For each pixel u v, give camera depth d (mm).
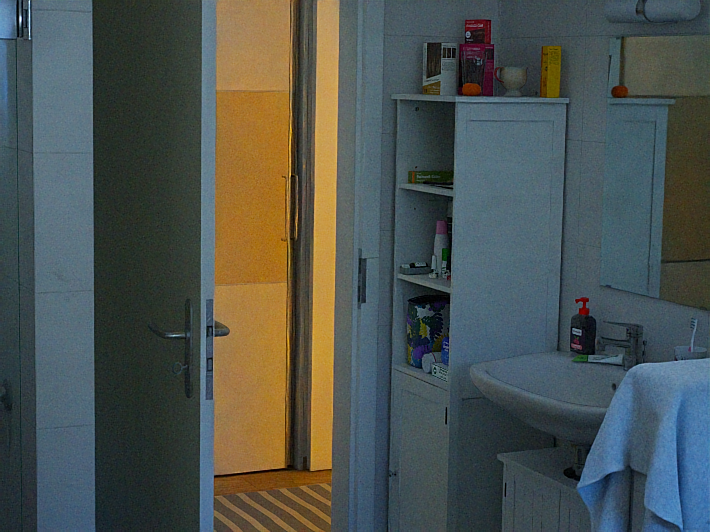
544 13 4355
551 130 4246
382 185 4483
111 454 3971
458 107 4097
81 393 3185
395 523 4559
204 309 3301
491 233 4202
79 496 3212
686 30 3760
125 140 3741
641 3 3779
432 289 4549
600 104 4116
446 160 4513
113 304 3895
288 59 5866
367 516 4591
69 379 3169
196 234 3300
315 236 5943
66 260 3132
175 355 3464
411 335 4456
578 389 4007
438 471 4289
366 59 4389
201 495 3356
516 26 4499
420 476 4404
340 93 4524
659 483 2589
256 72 5814
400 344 4524
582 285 4233
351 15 4431
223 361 5910
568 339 4310
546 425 3665
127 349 3801
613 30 4046
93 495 3226
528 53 4444
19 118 3175
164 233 3498
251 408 5990
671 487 2585
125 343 3814
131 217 3723
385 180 4485
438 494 4295
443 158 4507
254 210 5885
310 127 5932
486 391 3844
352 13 4424
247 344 5946
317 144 5895
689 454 2613
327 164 5925
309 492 5768
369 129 4423
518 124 4195
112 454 3962
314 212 5927
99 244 3988
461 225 4149
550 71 4217
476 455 4276
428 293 4545
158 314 3564
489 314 4234
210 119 3266
